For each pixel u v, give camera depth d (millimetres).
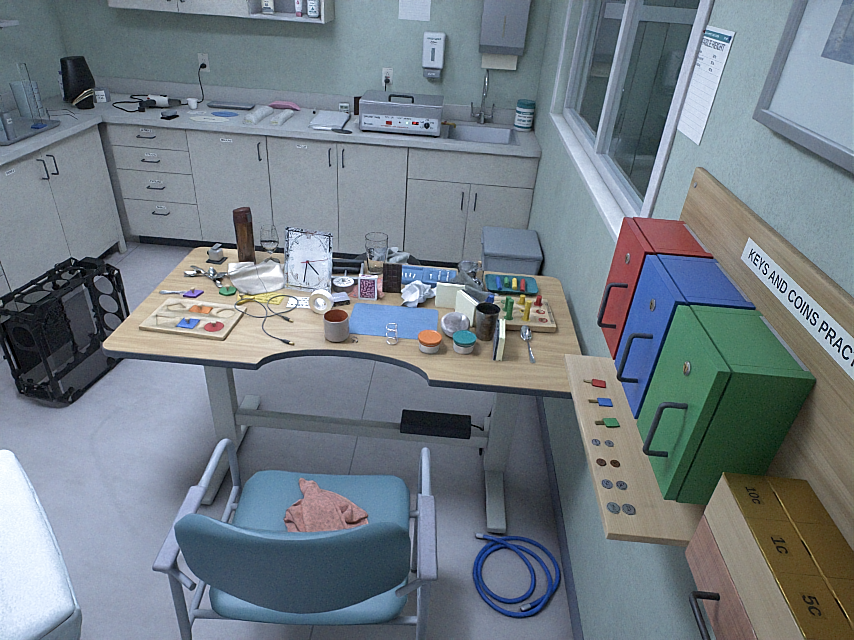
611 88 2188
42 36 3651
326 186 3641
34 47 3591
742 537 708
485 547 2088
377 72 3821
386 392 2822
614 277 1265
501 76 3783
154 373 2834
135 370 2844
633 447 1149
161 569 1211
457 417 2289
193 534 1111
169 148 3579
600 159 2246
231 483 2283
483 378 1717
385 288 2110
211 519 1112
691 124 1281
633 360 1098
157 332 1813
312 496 1613
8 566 1112
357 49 3755
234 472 1718
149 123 3470
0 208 2789
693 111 1276
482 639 1817
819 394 756
